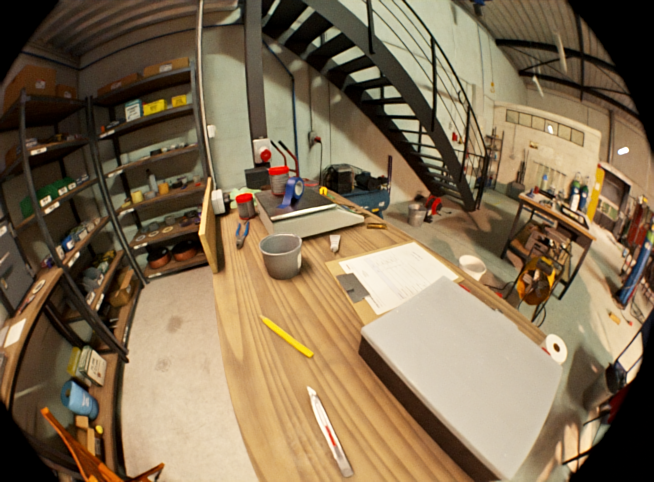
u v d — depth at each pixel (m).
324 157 2.534
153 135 1.560
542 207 1.258
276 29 1.456
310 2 0.864
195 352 1.198
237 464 0.590
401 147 2.892
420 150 3.097
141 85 1.076
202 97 0.869
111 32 0.575
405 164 3.158
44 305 0.381
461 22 2.002
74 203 1.085
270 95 1.900
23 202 0.338
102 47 0.677
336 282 0.504
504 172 4.105
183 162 1.851
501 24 1.648
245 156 2.128
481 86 3.079
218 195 0.868
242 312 0.427
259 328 0.390
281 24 1.406
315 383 0.289
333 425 0.225
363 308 0.423
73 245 0.800
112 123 1.044
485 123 3.396
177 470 0.460
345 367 0.312
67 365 0.554
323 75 1.944
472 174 3.183
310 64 1.821
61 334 0.625
